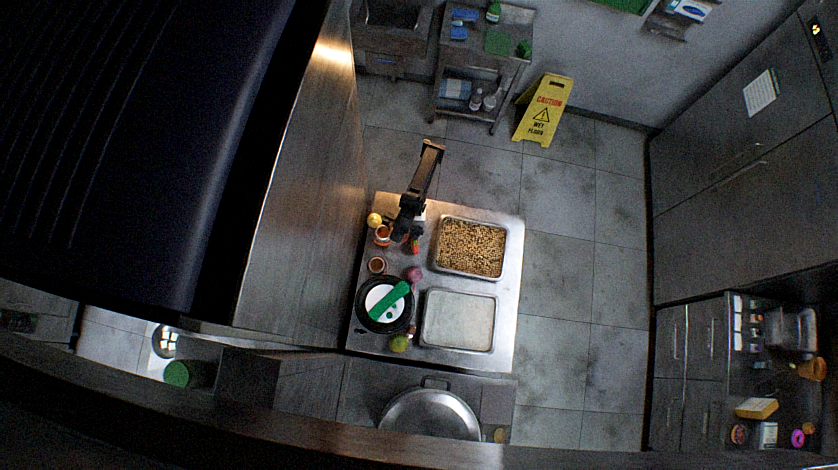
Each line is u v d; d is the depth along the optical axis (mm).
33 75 450
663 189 2680
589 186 2961
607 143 3085
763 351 1844
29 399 326
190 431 341
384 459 358
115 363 2317
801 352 1705
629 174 3027
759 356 1835
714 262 2051
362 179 1620
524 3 2180
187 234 443
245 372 616
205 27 496
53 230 397
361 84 3030
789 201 1555
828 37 1308
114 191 421
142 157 436
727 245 1962
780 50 1623
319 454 348
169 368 911
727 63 2213
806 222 1442
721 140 2097
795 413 1762
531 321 2647
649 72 2494
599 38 2318
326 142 912
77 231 403
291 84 906
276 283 718
